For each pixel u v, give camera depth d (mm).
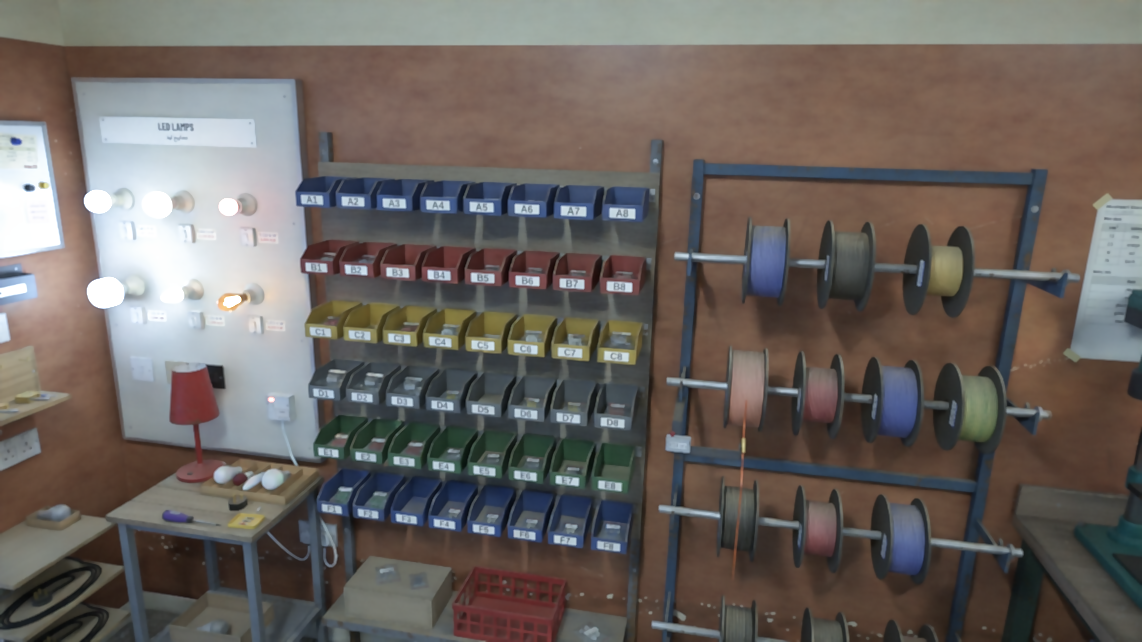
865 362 2035
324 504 2267
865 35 1837
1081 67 1757
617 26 1955
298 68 2171
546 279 1939
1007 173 1816
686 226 2046
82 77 2278
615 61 1978
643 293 2072
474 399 2143
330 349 2331
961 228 1691
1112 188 1806
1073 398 1944
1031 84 1788
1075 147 1801
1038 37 1761
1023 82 1790
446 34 2055
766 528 2218
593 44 1979
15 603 2153
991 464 1994
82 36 2293
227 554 2688
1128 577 1696
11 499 2250
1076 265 1865
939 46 1809
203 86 2201
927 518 1813
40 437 2334
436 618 2341
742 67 1915
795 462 2123
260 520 2116
